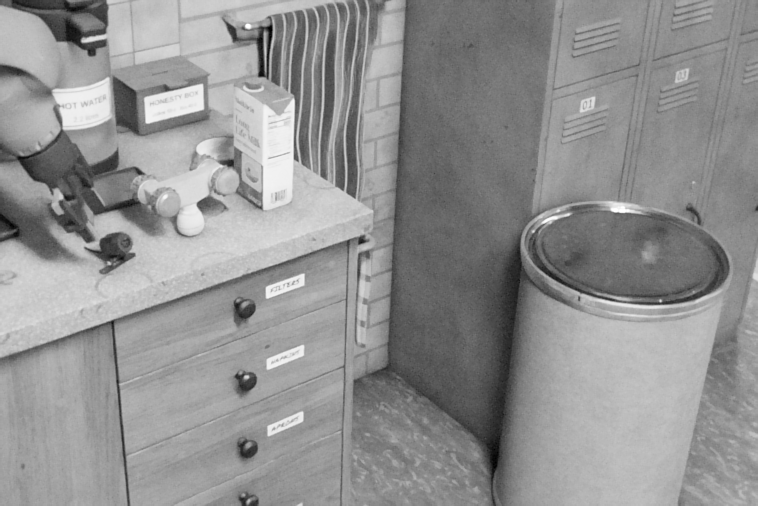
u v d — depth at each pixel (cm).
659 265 237.9
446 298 286.3
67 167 165.2
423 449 288.2
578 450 244.4
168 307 185.4
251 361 201.6
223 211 196.4
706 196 293.2
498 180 258.6
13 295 172.1
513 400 255.1
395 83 275.6
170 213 180.3
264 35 240.3
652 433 241.6
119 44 226.1
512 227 259.4
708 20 262.9
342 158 264.6
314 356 210.8
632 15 245.9
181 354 191.2
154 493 200.7
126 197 198.5
